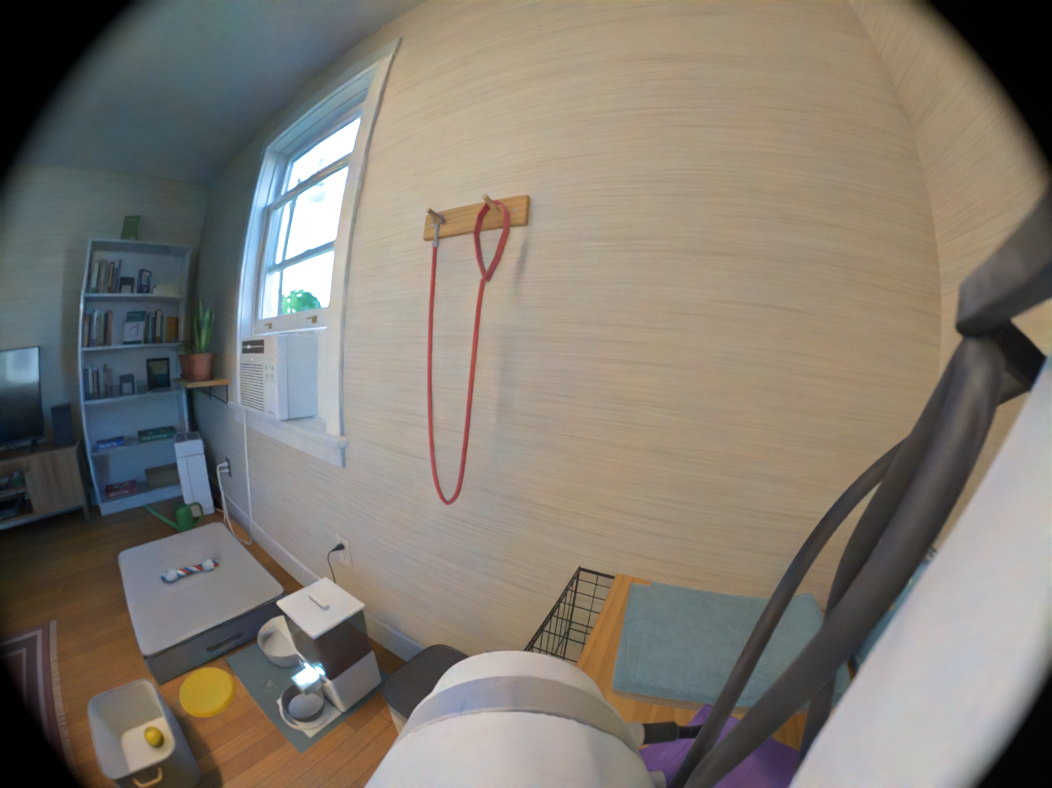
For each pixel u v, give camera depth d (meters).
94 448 1.119
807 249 0.398
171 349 1.661
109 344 1.128
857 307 0.375
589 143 0.520
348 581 1.041
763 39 0.312
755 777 0.167
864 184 0.320
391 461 0.835
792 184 0.385
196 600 0.769
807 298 0.413
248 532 1.481
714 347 0.493
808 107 0.327
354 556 0.990
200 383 1.194
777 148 0.379
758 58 0.335
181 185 1.364
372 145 0.756
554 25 0.483
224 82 0.700
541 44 0.509
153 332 1.434
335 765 0.516
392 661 0.944
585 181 0.538
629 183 0.506
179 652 0.578
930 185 0.241
